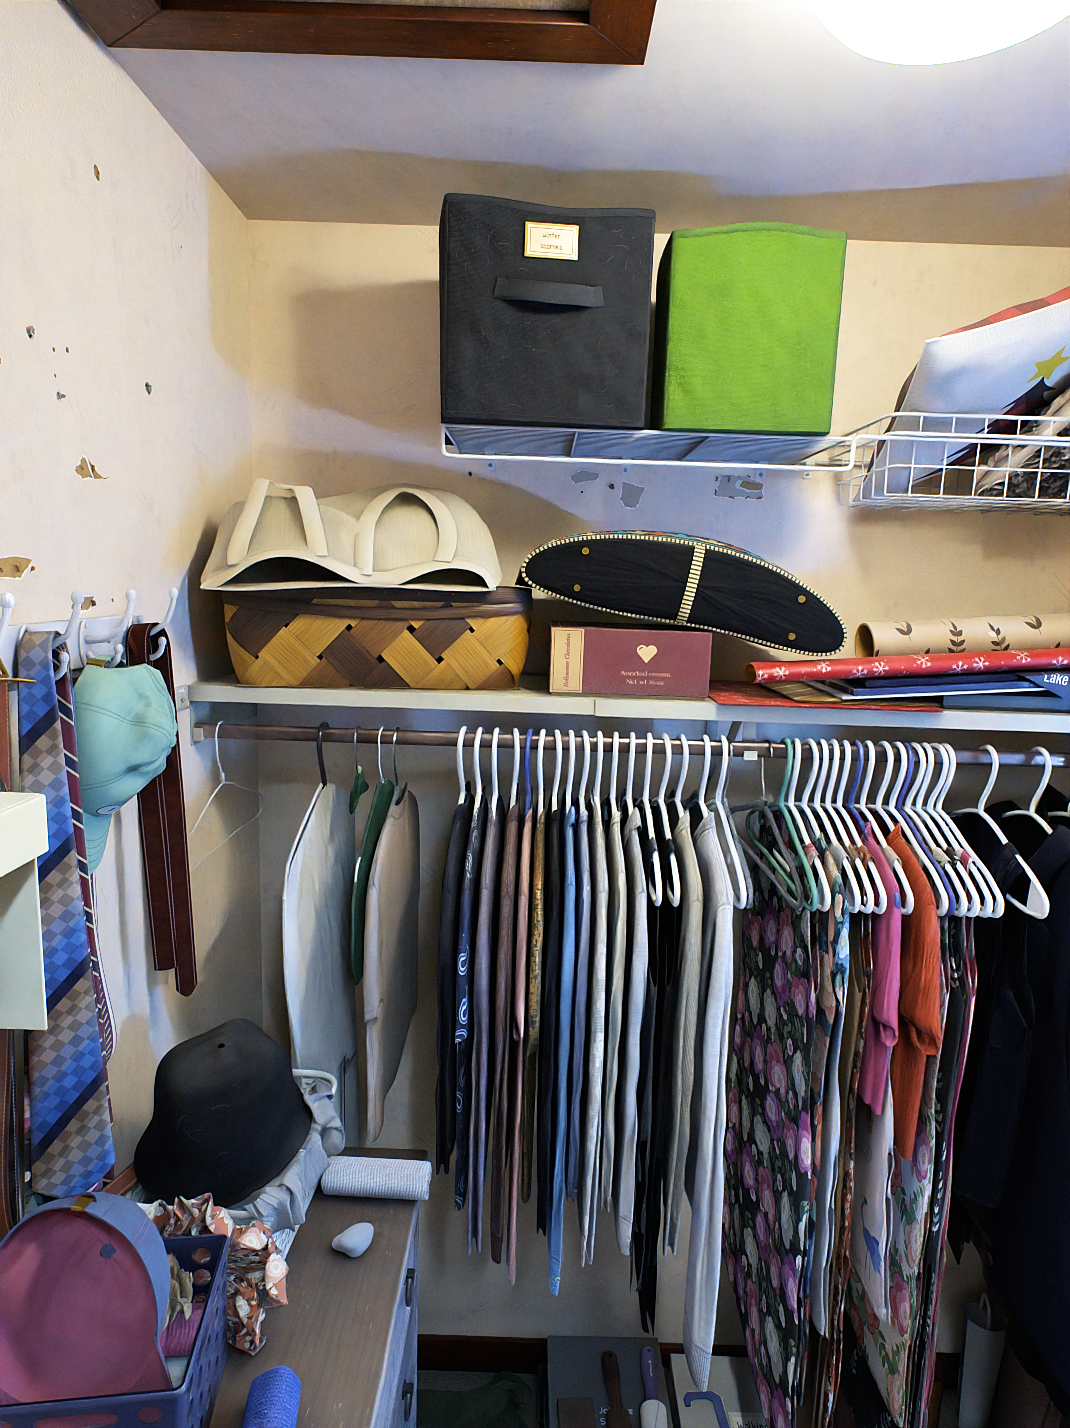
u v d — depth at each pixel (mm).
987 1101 1296
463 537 1343
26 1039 916
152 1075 1263
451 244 1208
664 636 1338
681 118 1148
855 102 1095
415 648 1350
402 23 946
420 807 1706
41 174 914
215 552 1265
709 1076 1195
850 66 1020
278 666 1329
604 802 1462
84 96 992
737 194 1366
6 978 396
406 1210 1173
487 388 1244
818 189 1339
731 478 1599
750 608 1318
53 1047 930
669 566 1311
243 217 1511
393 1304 1022
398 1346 1145
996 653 1348
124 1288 858
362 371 1572
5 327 863
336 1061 1432
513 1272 1278
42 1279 838
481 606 1348
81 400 1008
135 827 1182
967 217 1420
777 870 1377
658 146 1223
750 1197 1534
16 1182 869
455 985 1228
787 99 1094
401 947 1436
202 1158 1015
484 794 1465
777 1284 1346
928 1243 1294
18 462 892
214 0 937
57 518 967
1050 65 1005
